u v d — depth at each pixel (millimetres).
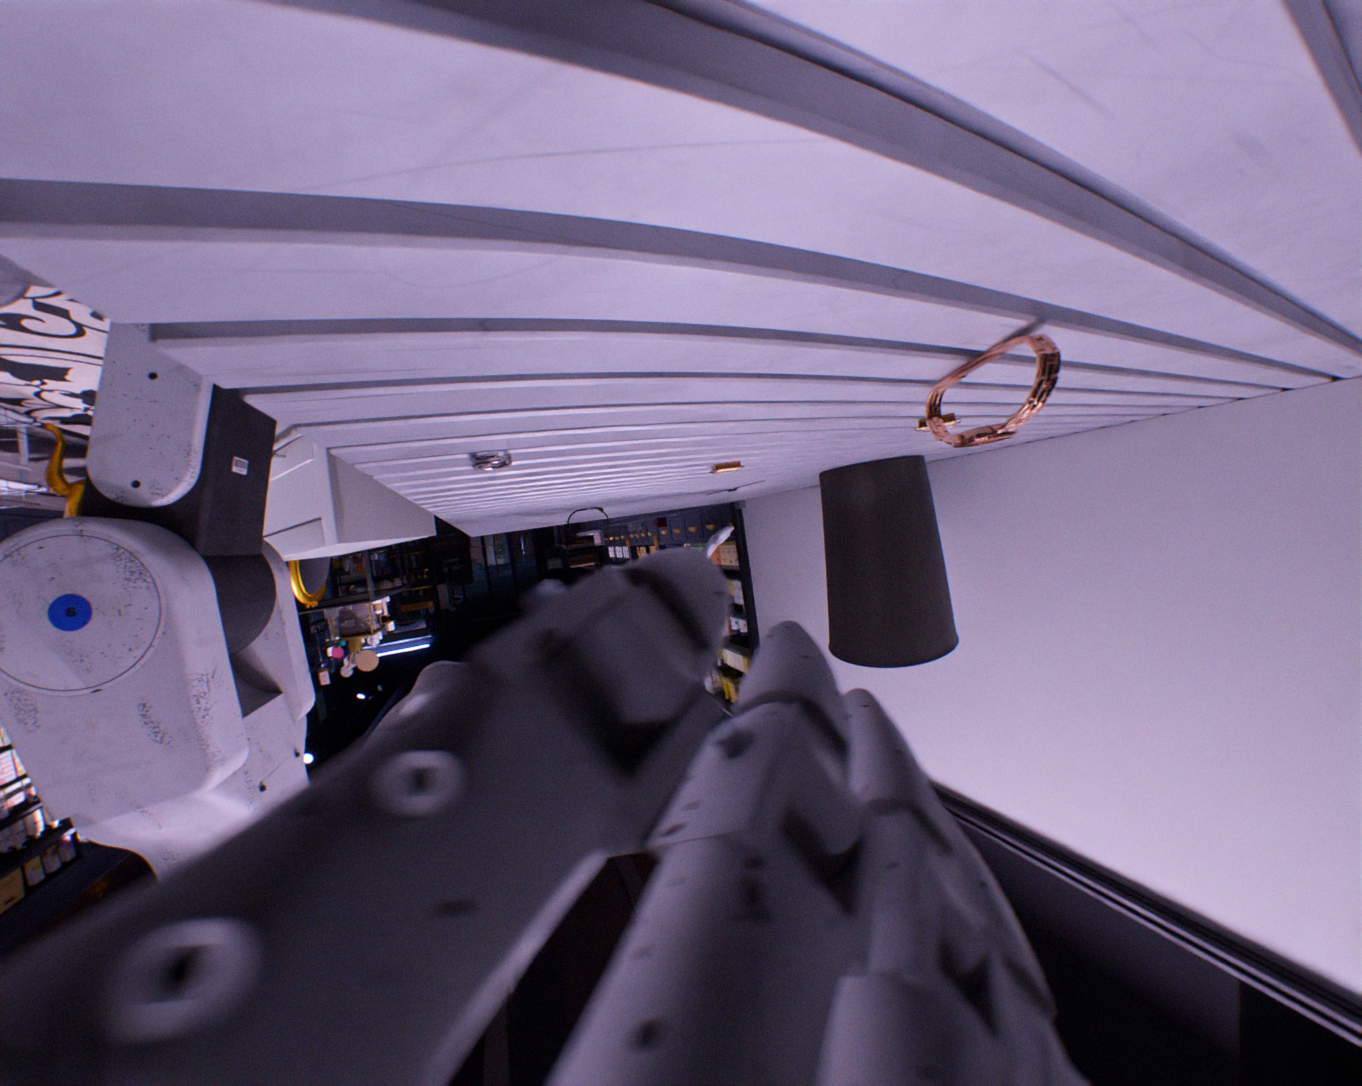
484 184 56
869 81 59
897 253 88
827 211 72
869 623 600
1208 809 496
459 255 70
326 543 1249
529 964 3547
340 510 1231
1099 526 584
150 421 332
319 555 1659
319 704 7803
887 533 598
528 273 79
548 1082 2628
